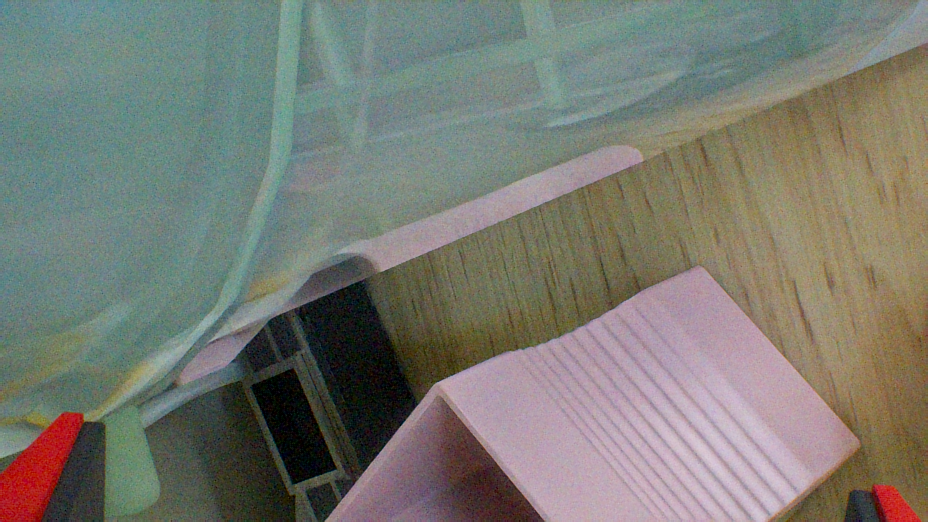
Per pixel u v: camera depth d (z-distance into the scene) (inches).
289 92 7.10
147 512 21.09
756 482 16.29
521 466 14.65
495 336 19.58
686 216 17.72
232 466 22.09
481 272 19.46
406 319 20.29
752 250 17.37
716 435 16.42
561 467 14.88
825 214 16.80
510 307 19.34
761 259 17.34
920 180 16.15
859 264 16.73
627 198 18.07
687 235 17.77
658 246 18.00
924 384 16.66
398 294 20.26
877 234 16.54
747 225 17.33
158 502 21.22
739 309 17.57
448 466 17.16
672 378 16.61
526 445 14.84
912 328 16.58
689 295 17.30
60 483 6.16
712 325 17.18
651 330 16.82
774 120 16.86
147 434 21.20
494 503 17.94
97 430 6.50
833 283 16.94
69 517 6.02
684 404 16.51
